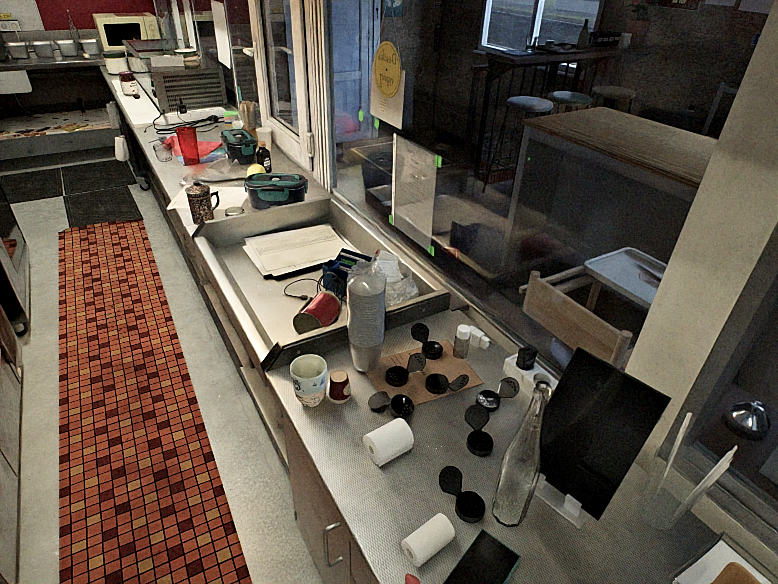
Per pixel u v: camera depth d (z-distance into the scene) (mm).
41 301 2693
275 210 1777
